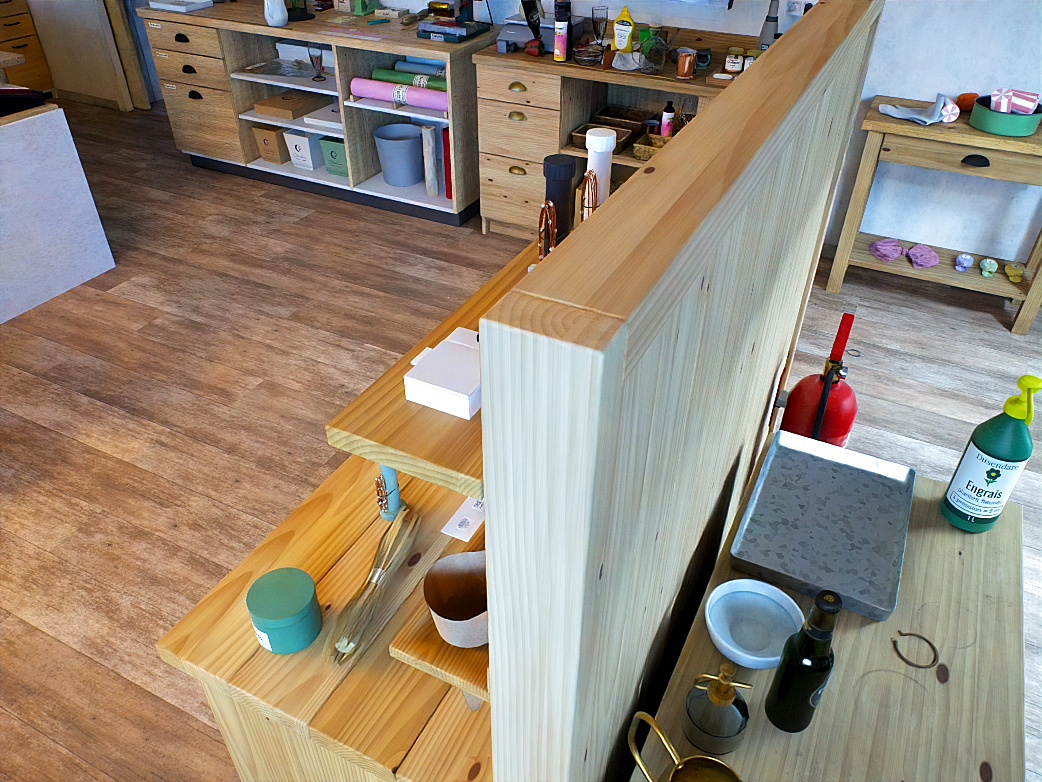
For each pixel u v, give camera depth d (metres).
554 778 0.716
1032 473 2.660
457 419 0.590
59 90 5.902
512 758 0.732
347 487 1.248
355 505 1.216
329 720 0.929
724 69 3.356
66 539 2.376
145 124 5.479
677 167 0.656
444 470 0.547
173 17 4.189
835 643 1.105
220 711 1.095
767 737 0.991
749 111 0.781
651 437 0.675
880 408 2.943
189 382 3.030
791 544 1.250
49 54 5.749
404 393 0.615
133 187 4.572
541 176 3.760
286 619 0.961
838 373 1.645
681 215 0.577
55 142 3.351
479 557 0.800
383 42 3.714
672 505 0.892
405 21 3.992
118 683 1.988
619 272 0.505
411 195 4.217
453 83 3.707
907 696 1.040
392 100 3.958
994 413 2.926
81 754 1.838
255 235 4.077
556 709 0.650
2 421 2.827
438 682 0.971
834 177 1.629
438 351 0.623
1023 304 3.302
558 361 0.446
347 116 4.090
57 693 1.964
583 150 3.653
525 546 0.551
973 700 1.036
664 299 0.523
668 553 0.973
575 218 3.881
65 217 3.485
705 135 0.721
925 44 3.281
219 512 2.473
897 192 3.639
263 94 4.531
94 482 2.577
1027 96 3.000
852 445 2.769
